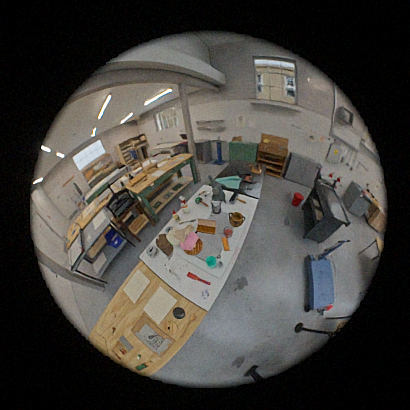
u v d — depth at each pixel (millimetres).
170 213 2420
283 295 1037
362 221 1214
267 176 3156
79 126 968
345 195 1838
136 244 1897
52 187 1490
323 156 1921
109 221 1256
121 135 4302
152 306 563
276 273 1301
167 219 2302
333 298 542
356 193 1255
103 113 1360
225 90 2114
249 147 2927
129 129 4546
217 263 708
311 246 1434
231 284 1318
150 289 664
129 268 1530
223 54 990
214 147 3989
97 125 1881
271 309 942
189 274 710
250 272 1400
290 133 2191
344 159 1362
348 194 1669
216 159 4366
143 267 800
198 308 568
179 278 688
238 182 1455
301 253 1408
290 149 2533
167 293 649
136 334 351
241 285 1286
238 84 1798
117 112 1934
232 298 1171
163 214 2421
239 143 3002
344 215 829
